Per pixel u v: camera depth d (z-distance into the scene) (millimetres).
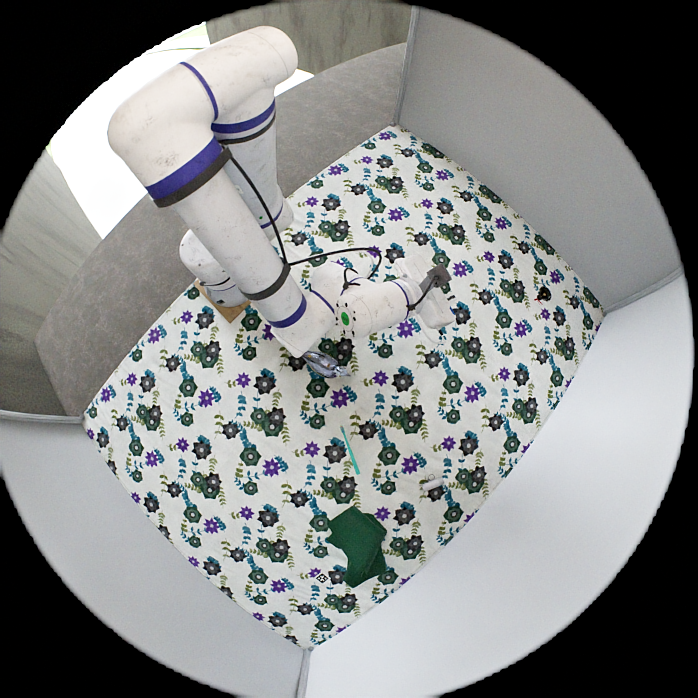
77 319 2026
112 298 2051
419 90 994
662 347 587
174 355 1075
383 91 2411
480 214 1175
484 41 540
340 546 958
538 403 1049
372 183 1193
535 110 698
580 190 820
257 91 351
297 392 1056
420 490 1002
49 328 2015
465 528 959
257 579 943
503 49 520
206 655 547
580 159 714
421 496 999
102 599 446
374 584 943
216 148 376
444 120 1056
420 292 735
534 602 440
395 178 1198
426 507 992
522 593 501
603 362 916
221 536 970
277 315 659
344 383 1062
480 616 538
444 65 791
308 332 741
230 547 963
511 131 865
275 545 968
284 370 1068
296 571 952
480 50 607
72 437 910
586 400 880
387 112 2348
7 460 460
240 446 1025
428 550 964
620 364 799
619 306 1001
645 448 469
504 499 908
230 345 1081
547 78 508
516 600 495
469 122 975
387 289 699
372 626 819
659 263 662
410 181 1197
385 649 653
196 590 830
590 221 882
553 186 916
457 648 478
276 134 2293
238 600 924
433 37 675
